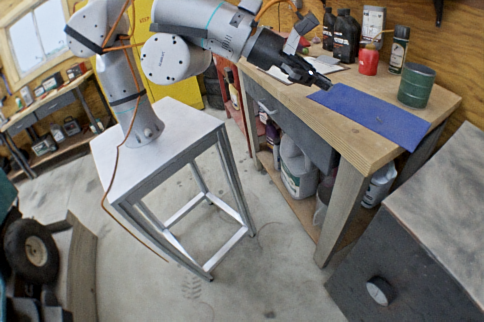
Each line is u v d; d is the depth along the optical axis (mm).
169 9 267
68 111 1830
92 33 288
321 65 769
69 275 535
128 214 412
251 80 894
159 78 314
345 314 600
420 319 217
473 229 203
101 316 544
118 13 317
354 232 849
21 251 311
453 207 250
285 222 1141
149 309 671
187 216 1199
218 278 867
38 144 1452
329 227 640
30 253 387
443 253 194
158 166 459
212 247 1022
